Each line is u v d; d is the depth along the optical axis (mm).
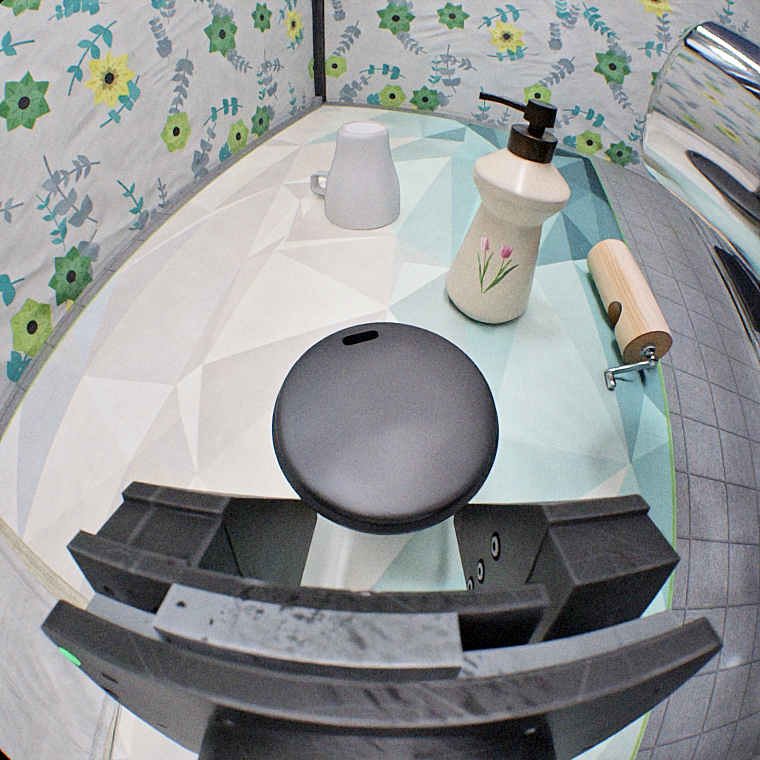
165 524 56
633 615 52
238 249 336
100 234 305
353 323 286
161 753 103
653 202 497
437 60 531
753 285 344
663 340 245
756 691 101
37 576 149
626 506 60
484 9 413
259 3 338
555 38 418
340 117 580
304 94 597
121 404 235
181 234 354
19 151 160
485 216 228
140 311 288
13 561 147
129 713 115
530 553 65
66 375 245
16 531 164
